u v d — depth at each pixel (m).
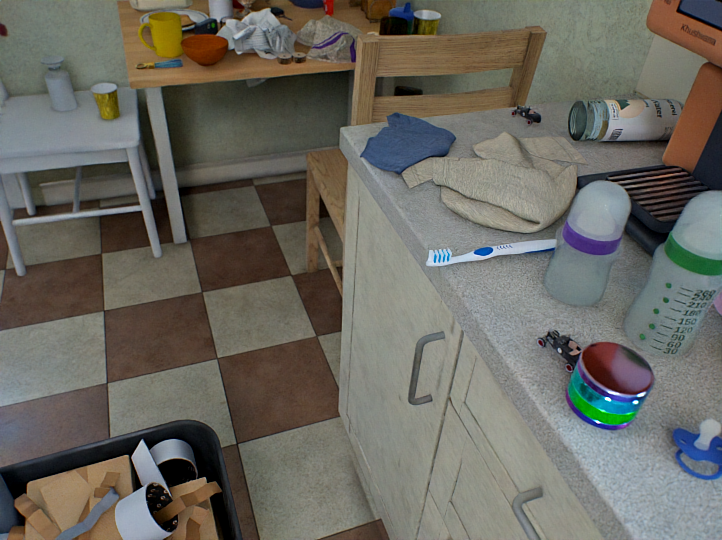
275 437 1.541
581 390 0.516
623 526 0.456
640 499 0.471
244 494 1.414
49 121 1.867
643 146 0.951
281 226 2.266
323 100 2.434
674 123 0.928
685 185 0.774
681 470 0.493
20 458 1.459
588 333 0.613
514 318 0.625
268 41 1.622
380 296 0.976
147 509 0.817
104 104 1.858
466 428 0.746
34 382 1.639
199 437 0.993
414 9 1.940
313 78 2.360
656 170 0.807
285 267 2.078
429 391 0.837
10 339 1.757
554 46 1.327
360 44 1.147
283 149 2.510
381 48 1.160
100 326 1.815
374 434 1.167
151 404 1.602
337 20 1.724
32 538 0.842
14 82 2.002
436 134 0.900
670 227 0.709
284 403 1.626
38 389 1.622
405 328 0.891
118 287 1.956
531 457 0.608
